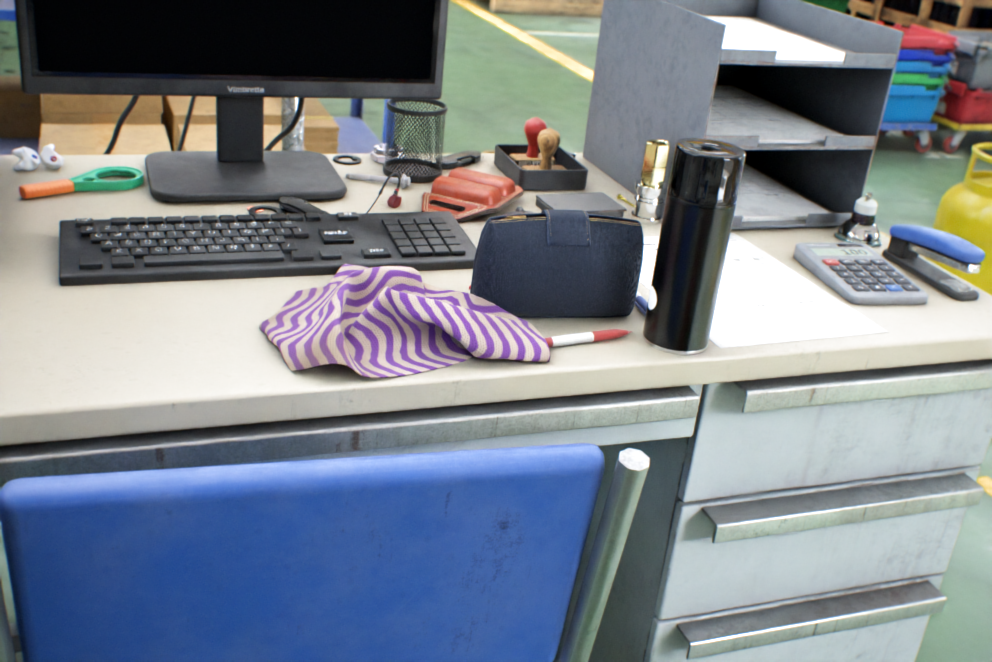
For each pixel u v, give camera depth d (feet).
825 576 4.179
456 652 2.614
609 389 3.319
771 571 4.061
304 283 3.623
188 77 4.236
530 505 2.379
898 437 3.970
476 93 17.075
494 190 4.414
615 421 3.340
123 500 2.093
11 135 11.388
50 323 3.179
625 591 4.234
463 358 3.221
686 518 3.787
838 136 4.504
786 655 4.314
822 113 4.896
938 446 4.066
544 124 4.946
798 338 3.599
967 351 3.777
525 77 18.523
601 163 5.169
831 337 3.634
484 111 16.060
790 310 3.814
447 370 3.151
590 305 3.513
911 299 3.964
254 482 2.163
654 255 4.187
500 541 2.423
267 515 2.203
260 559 2.270
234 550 2.236
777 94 5.209
